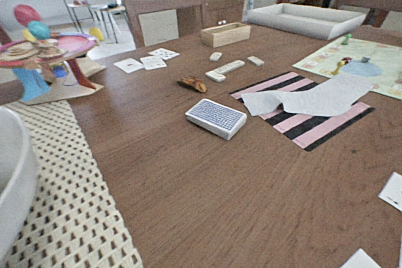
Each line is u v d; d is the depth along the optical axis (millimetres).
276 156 256
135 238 184
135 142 282
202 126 303
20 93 400
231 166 246
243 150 266
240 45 594
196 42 626
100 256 173
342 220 192
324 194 213
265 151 263
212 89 393
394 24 1620
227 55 533
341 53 521
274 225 190
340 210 200
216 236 183
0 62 309
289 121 309
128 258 170
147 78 438
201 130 299
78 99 377
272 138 282
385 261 166
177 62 504
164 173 240
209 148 270
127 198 215
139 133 297
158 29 2003
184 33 2068
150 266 166
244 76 434
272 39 632
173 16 2029
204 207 206
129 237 183
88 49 358
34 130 306
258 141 278
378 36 627
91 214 201
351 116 316
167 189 223
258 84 403
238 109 339
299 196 212
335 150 262
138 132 299
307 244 176
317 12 803
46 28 309
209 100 333
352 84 389
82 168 248
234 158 255
